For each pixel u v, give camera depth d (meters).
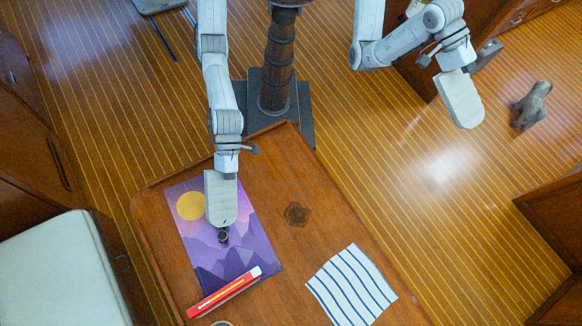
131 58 2.174
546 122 2.352
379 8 1.009
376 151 2.079
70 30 2.218
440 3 0.707
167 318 1.546
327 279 1.014
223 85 0.921
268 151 1.184
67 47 2.155
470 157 2.142
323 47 2.413
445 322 1.681
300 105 2.003
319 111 2.161
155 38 2.271
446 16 0.706
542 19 2.873
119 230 1.694
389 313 0.992
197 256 0.998
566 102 2.464
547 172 2.162
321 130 2.099
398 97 2.290
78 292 1.147
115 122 1.958
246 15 2.466
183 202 1.065
